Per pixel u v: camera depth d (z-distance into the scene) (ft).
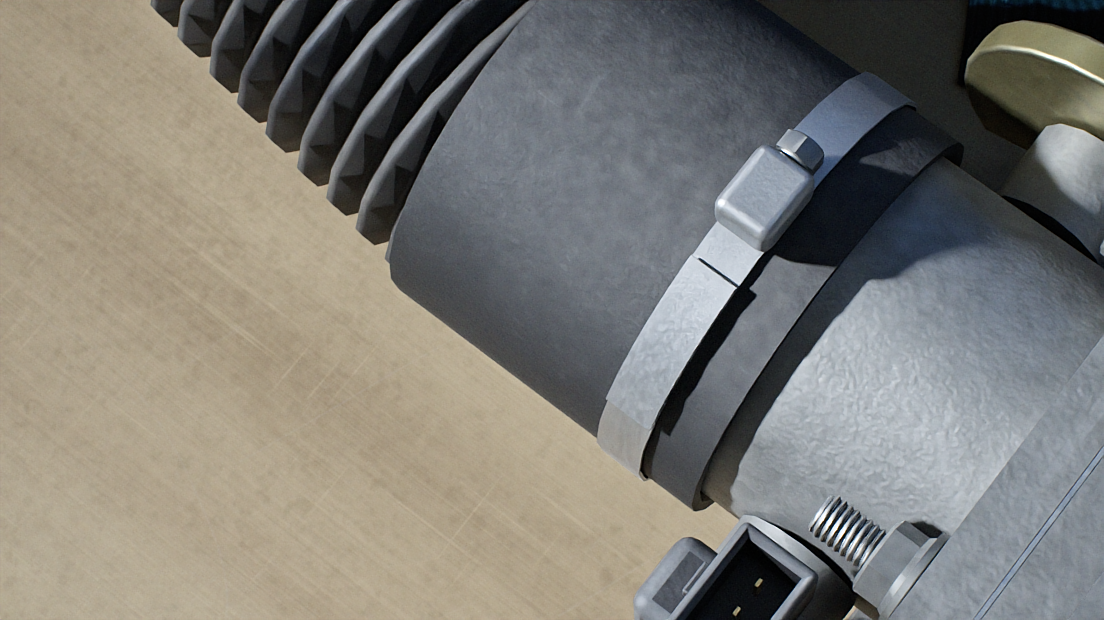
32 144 1.777
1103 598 0.898
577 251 1.437
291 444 1.710
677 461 1.468
